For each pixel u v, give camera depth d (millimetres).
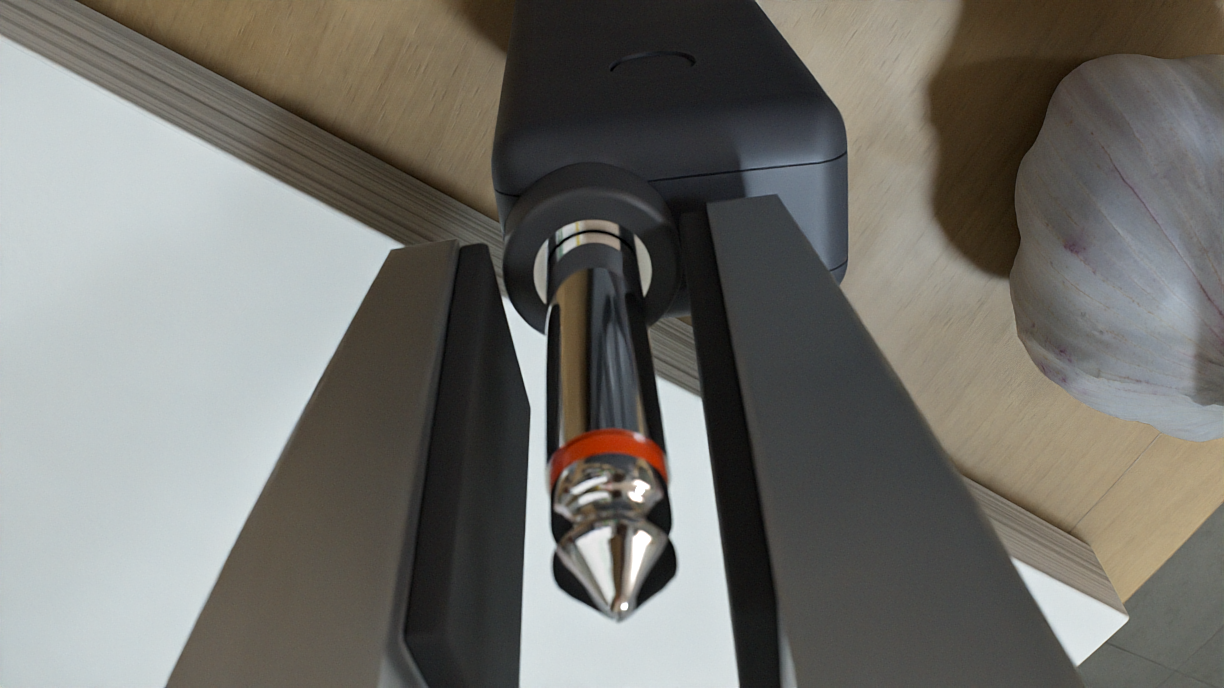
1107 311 114
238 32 127
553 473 51
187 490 140
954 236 148
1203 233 105
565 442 51
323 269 124
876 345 54
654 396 56
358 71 131
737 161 72
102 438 135
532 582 152
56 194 116
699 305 61
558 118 74
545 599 154
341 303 126
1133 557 187
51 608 152
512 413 70
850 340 54
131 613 153
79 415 133
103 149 113
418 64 131
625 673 164
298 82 131
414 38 129
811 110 72
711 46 85
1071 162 116
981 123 139
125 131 113
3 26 107
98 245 120
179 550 146
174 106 116
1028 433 168
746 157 72
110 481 139
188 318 126
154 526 144
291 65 130
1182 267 106
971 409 165
